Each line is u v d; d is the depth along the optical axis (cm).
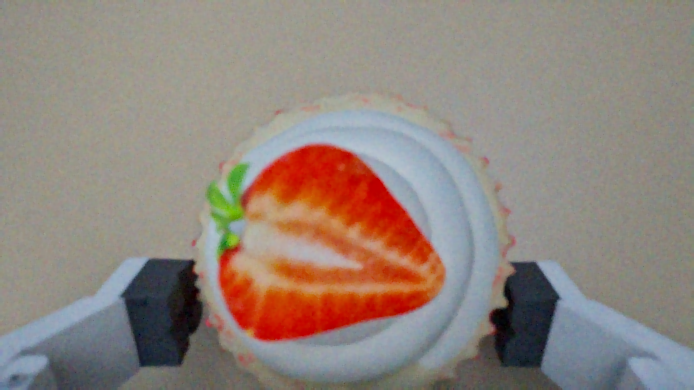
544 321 9.0
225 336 9.2
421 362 8.5
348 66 14.4
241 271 5.7
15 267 14.3
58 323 7.7
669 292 12.0
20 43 16.2
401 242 6.6
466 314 8.4
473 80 13.9
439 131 9.5
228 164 10.0
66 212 14.5
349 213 6.2
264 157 8.2
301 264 6.0
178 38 15.4
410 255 6.8
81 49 15.8
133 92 15.2
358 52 14.5
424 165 7.8
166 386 13.0
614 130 13.1
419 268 6.9
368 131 8.2
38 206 14.7
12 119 15.5
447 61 14.1
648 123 13.0
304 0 15.1
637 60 13.4
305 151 5.7
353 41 14.6
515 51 13.9
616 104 13.2
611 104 13.2
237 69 14.9
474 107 13.7
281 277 5.9
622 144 12.9
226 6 15.4
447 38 14.3
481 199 8.8
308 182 5.8
